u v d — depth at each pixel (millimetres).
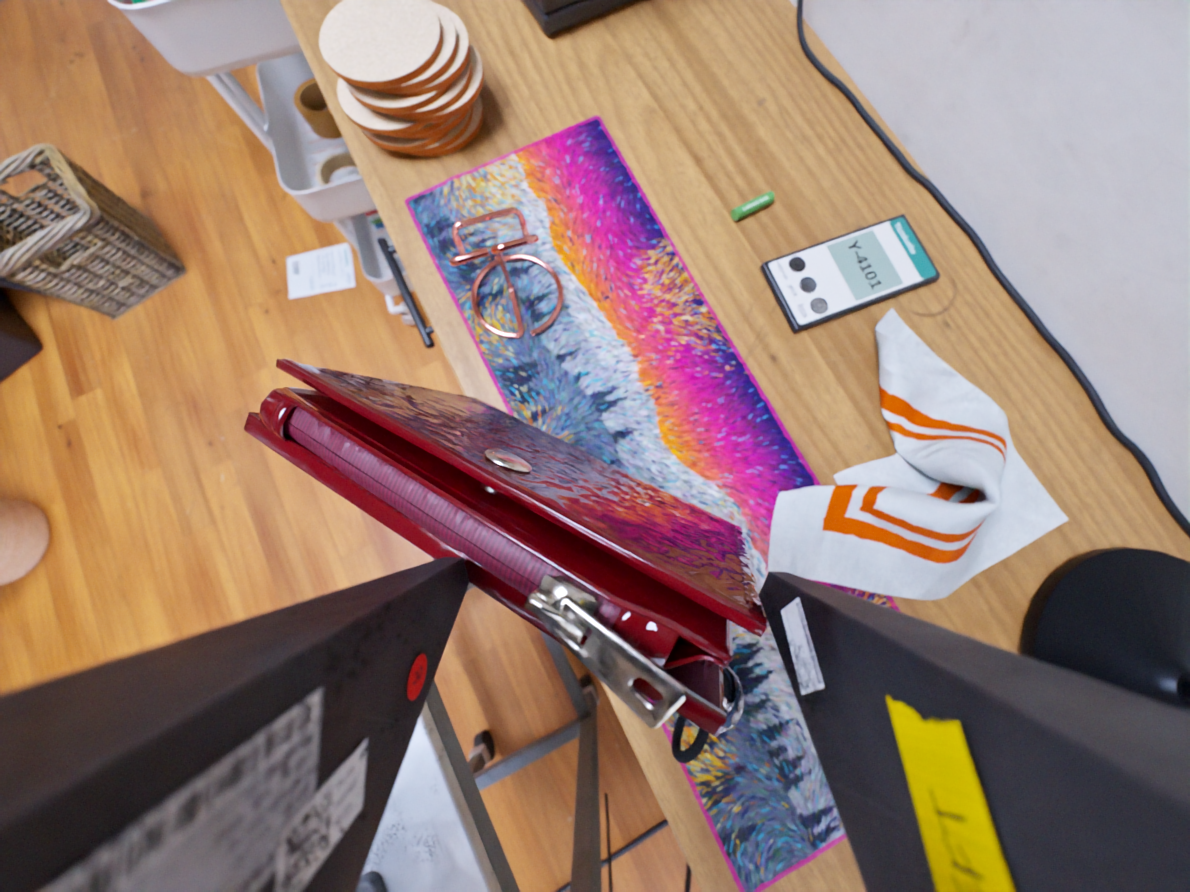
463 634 1044
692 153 378
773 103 390
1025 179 318
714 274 355
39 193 1060
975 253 362
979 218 358
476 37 401
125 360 1171
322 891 54
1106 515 320
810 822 277
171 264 1185
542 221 362
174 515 1091
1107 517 320
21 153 996
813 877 272
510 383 334
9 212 1049
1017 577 310
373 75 305
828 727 75
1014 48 290
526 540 102
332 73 391
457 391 1165
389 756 71
